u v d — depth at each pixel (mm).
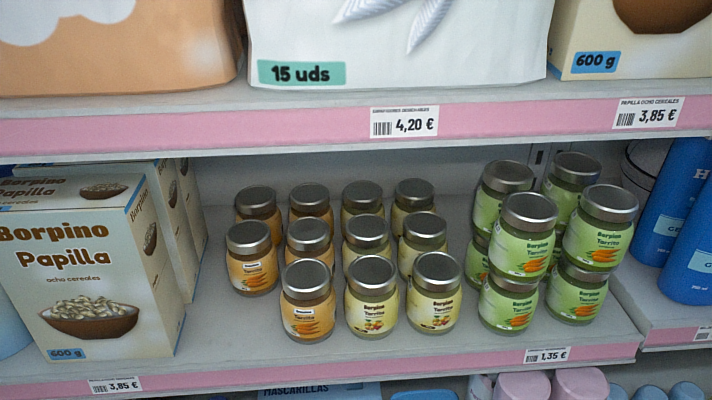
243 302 595
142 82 357
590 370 584
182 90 366
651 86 377
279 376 537
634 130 391
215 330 559
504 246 487
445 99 361
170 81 360
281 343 544
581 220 502
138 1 331
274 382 541
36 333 493
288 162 733
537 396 556
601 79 386
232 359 526
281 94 364
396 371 548
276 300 597
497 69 365
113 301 474
